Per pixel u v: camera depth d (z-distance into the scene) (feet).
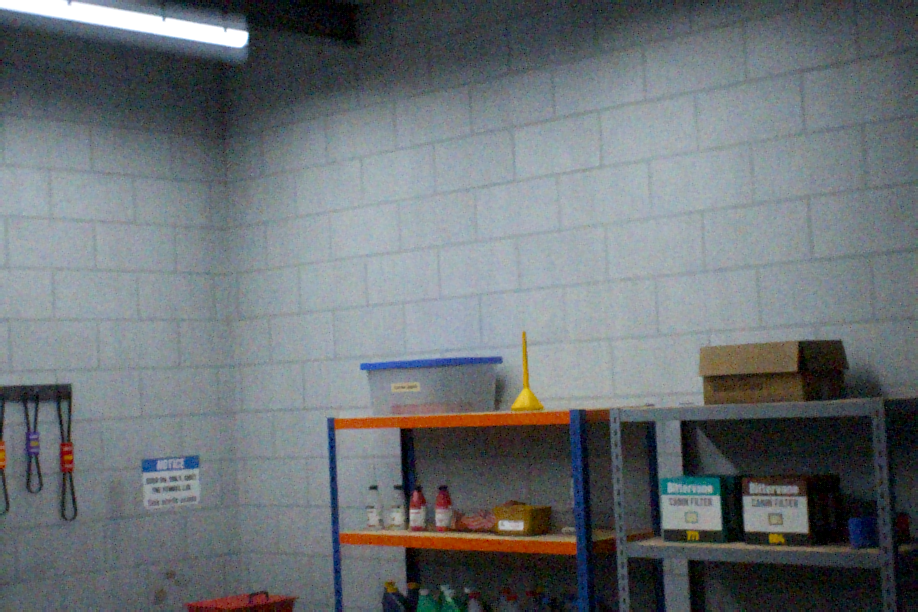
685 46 17.512
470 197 19.678
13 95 20.428
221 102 22.966
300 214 21.830
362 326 20.973
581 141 18.494
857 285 16.059
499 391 19.324
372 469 20.820
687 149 17.482
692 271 17.423
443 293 19.977
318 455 21.537
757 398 15.567
